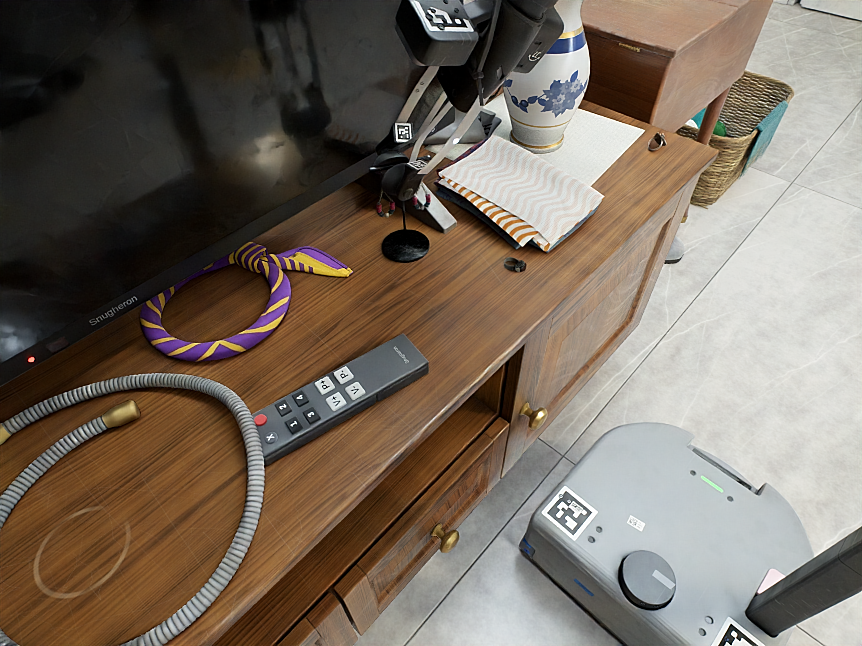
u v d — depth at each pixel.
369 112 0.616
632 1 0.974
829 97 1.961
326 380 0.514
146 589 0.416
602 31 0.899
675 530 0.798
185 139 0.473
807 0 2.477
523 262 0.640
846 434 1.077
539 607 0.880
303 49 0.514
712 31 0.930
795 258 1.410
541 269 0.641
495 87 0.465
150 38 0.413
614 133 0.834
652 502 0.826
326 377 0.516
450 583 0.905
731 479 0.849
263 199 0.568
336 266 0.647
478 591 0.896
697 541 0.787
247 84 0.490
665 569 0.748
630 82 0.921
